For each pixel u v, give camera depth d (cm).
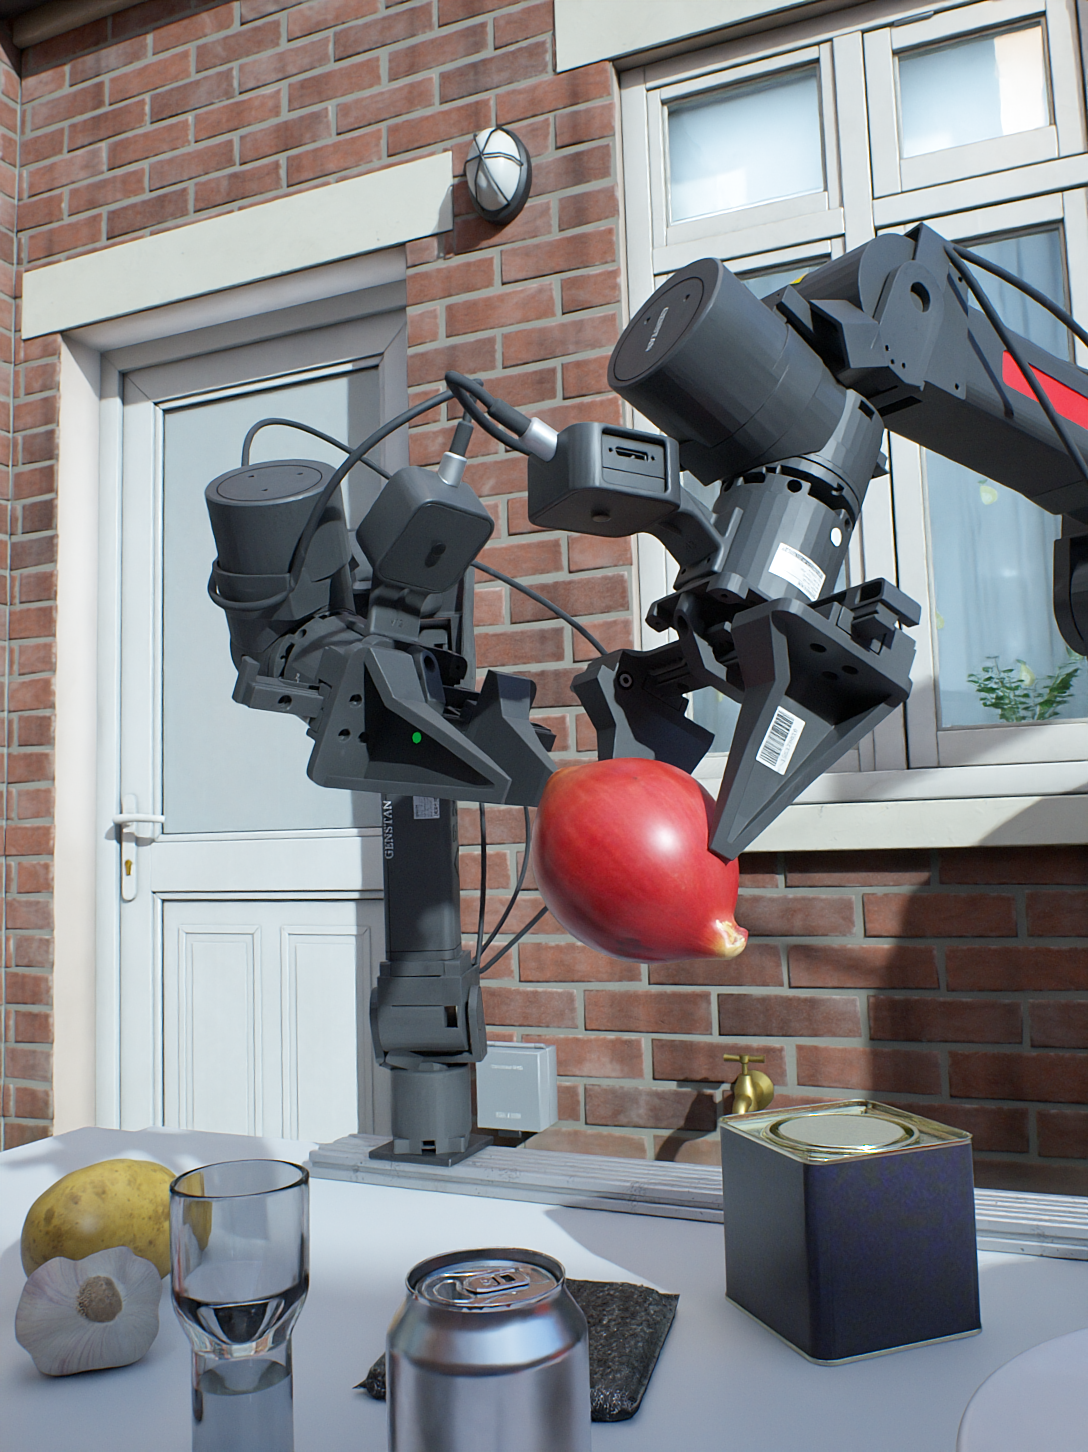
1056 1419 39.9
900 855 174.1
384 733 49.1
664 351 43.8
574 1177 82.0
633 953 40.3
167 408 254.9
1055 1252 69.2
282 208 227.1
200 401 251.5
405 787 47.1
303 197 225.3
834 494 46.5
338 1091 226.2
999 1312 61.9
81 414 253.6
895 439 183.1
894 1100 172.0
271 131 230.2
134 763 249.7
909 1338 57.9
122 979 246.7
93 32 251.4
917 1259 58.5
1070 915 164.4
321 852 229.9
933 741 177.6
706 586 44.3
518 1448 35.3
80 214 249.0
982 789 171.0
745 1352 58.2
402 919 86.9
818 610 39.6
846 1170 57.6
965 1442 36.9
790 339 45.1
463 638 86.1
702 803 40.8
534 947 195.6
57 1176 92.7
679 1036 185.2
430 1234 77.1
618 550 195.0
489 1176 84.5
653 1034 186.9
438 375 211.2
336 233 221.6
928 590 180.7
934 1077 169.9
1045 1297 63.6
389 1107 222.0
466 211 211.3
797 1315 58.1
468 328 209.5
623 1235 75.9
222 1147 100.5
